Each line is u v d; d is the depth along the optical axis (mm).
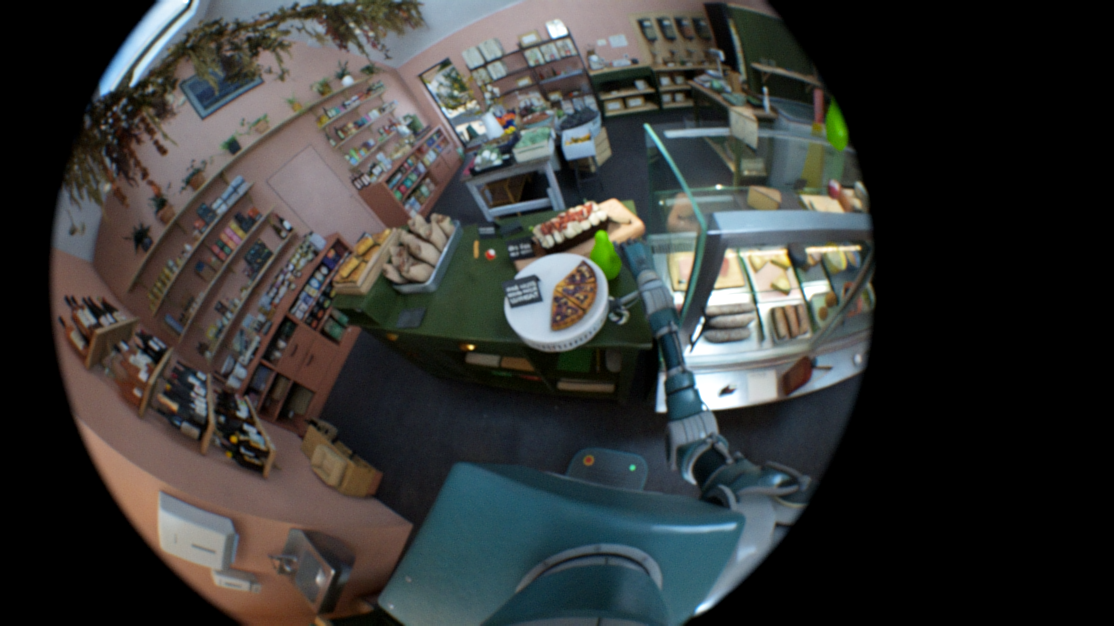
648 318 474
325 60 2798
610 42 2512
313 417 2013
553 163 2978
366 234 1415
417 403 1873
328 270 2665
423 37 3273
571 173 2844
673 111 2655
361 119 3389
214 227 1859
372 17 1515
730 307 557
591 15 2229
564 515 88
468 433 1521
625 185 2240
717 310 591
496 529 97
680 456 222
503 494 112
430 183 4161
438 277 1166
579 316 576
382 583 801
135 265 1035
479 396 1676
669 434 289
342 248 2894
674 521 54
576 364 1028
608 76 2757
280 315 2102
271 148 2396
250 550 353
